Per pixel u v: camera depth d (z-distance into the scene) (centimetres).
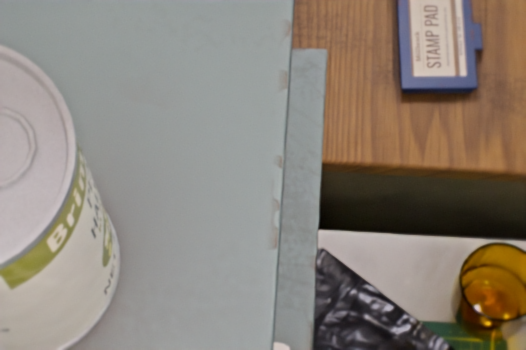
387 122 128.2
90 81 48.6
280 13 49.6
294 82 81.5
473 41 129.3
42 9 49.7
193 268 46.0
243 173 47.3
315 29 131.9
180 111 48.2
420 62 128.5
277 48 49.1
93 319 44.7
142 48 49.1
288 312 76.1
